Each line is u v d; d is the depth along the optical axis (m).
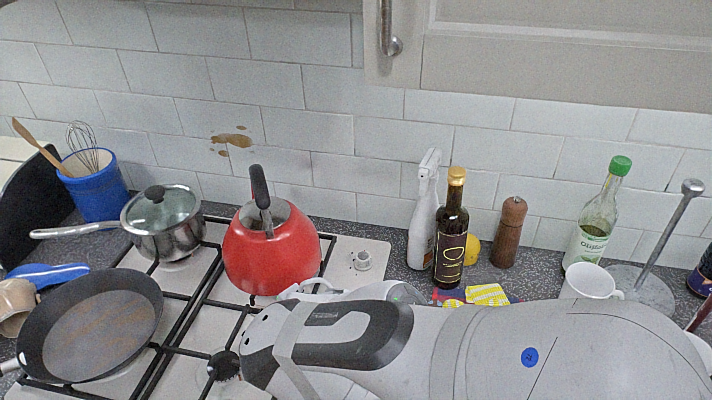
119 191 1.109
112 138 1.149
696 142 0.823
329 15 0.829
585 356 0.253
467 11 0.442
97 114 1.109
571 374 0.254
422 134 0.940
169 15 0.901
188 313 0.942
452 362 0.321
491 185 0.980
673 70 0.427
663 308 0.913
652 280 0.965
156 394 0.816
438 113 0.902
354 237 1.090
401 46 0.468
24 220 1.060
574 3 0.415
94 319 0.879
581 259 0.935
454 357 0.322
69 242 1.110
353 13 0.818
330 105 0.946
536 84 0.464
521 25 0.440
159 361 0.863
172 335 0.885
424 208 0.933
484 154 0.937
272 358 0.457
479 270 1.013
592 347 0.253
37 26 0.988
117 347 0.833
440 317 0.362
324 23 0.841
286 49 0.890
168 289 0.989
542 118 0.861
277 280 0.889
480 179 0.977
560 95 0.466
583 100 0.464
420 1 0.439
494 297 0.945
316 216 1.156
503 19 0.440
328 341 0.401
